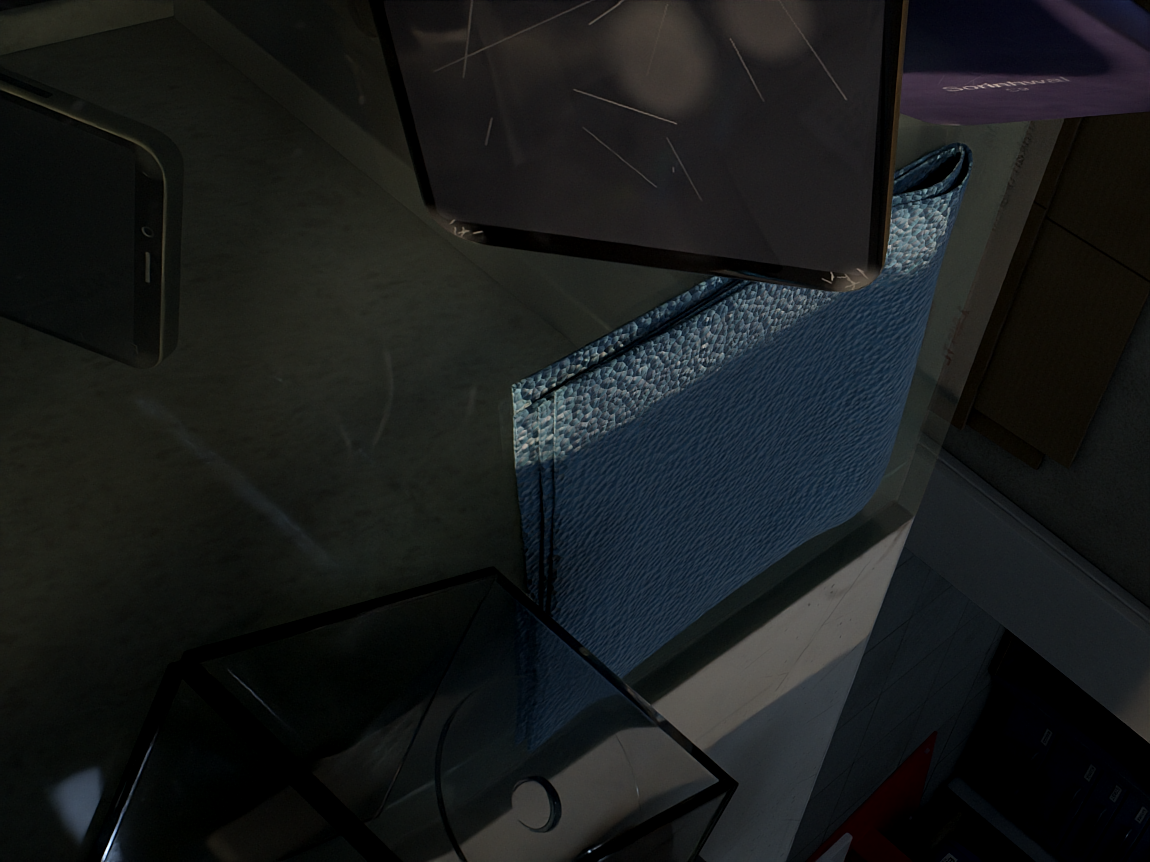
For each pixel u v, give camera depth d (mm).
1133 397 1941
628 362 339
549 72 233
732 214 256
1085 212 1834
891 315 425
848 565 546
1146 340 1893
